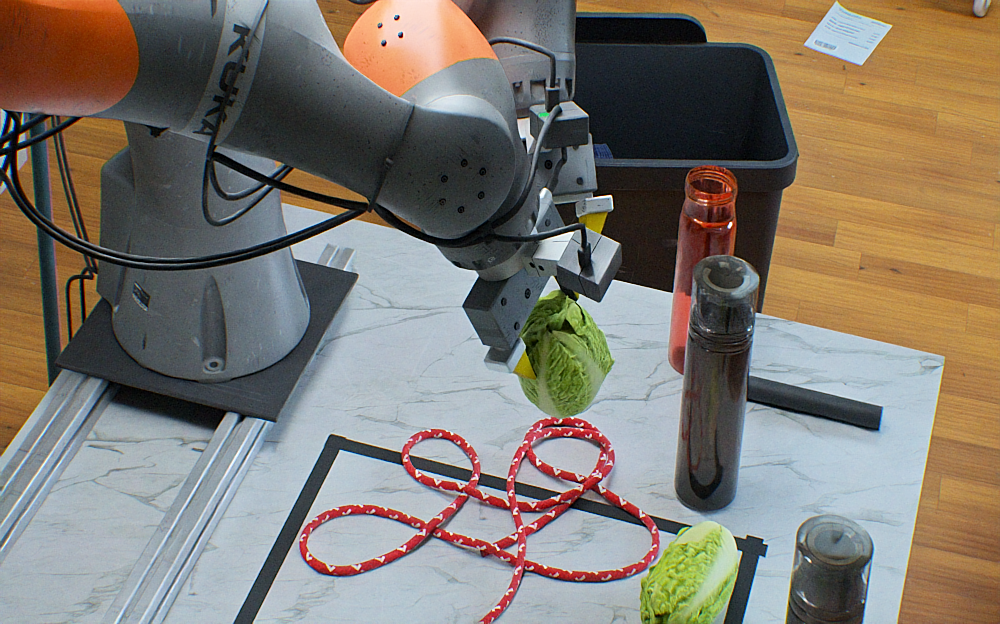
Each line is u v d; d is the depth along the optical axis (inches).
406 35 67.60
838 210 177.64
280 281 100.46
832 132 187.19
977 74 196.48
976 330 165.64
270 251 68.20
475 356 105.28
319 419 100.87
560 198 76.97
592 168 76.96
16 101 60.94
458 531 95.35
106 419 100.02
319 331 102.88
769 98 162.67
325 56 64.98
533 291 73.60
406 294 108.96
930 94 193.20
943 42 200.80
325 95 64.96
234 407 98.09
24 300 161.94
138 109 63.68
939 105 191.78
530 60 75.11
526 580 93.15
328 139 65.37
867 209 178.00
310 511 95.84
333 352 104.90
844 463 100.47
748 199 155.66
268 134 65.46
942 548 145.92
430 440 100.12
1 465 97.30
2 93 60.49
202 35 63.32
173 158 95.01
